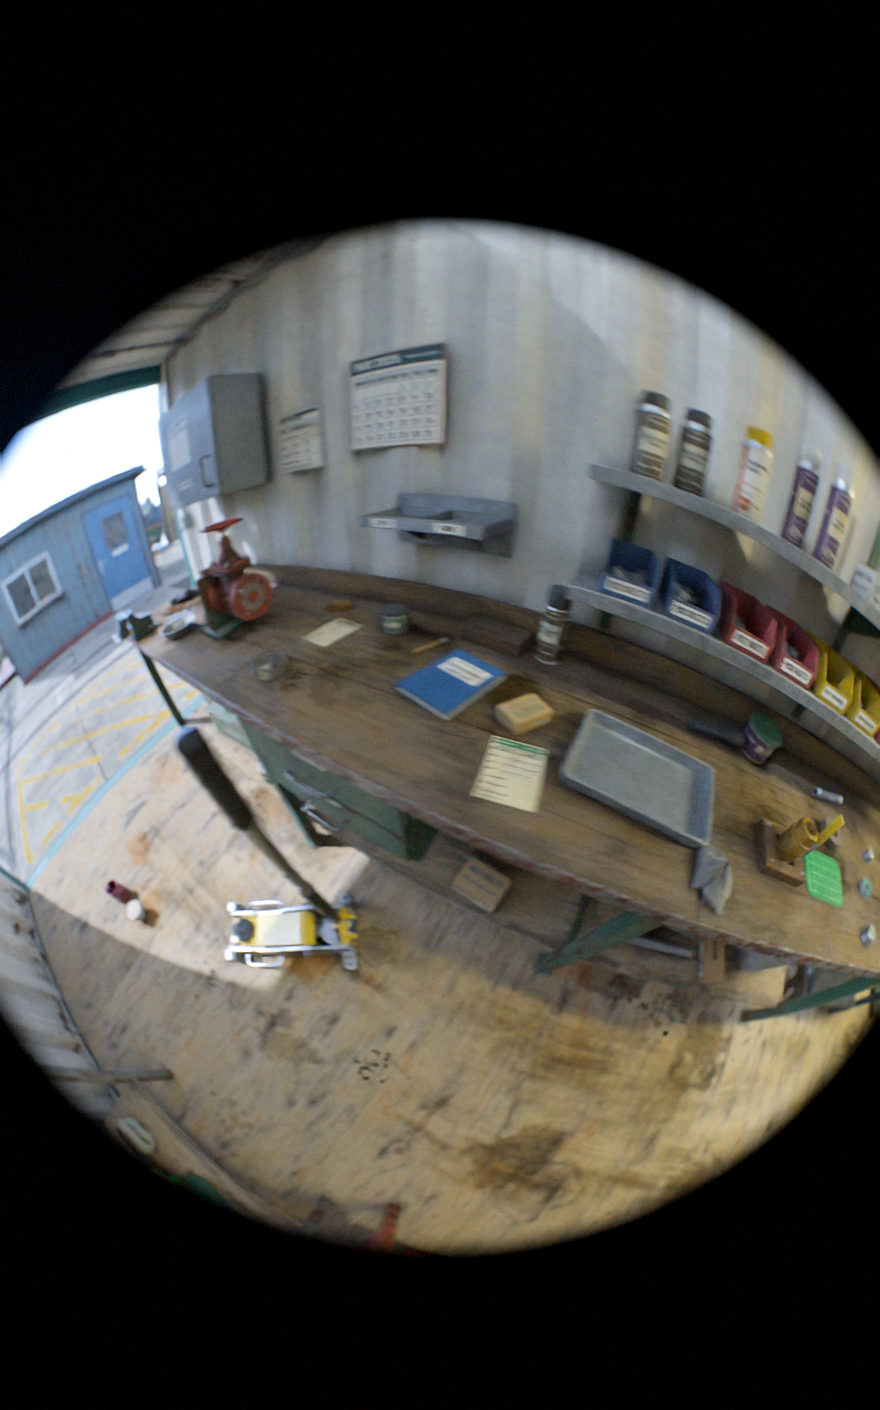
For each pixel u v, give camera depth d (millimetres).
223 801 421
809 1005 400
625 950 895
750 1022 675
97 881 1090
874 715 301
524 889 1082
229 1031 791
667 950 848
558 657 831
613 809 535
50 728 1900
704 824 479
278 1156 427
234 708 723
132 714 2027
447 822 529
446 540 850
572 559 739
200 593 861
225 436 686
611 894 438
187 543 1461
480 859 1165
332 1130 568
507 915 1018
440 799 552
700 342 187
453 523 632
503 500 709
